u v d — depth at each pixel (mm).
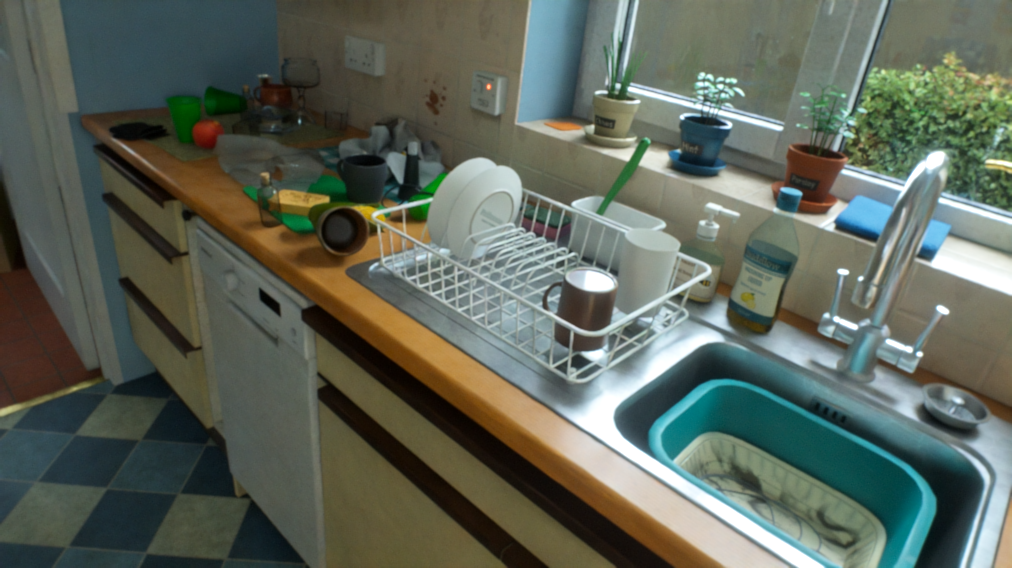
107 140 1583
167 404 2035
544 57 1415
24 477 1700
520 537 854
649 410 913
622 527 677
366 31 1706
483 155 1529
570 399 827
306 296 1090
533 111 1461
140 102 1803
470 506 911
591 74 1472
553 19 1386
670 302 1048
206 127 1488
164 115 1776
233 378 1437
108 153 1645
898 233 674
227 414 1542
